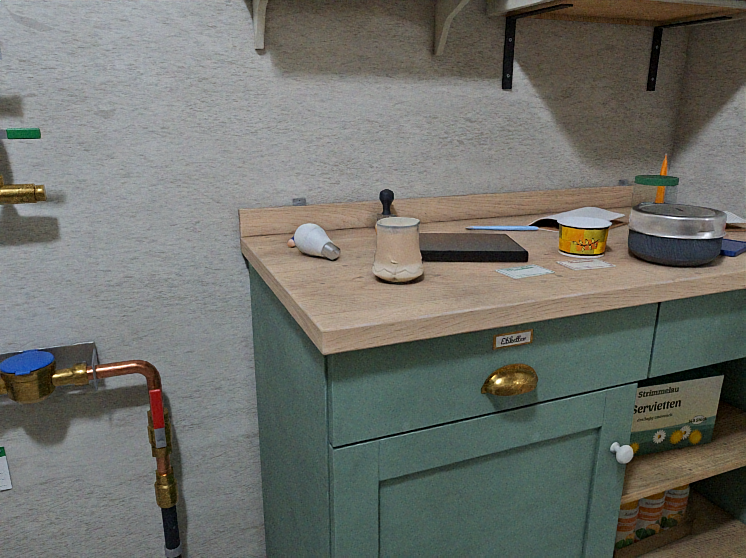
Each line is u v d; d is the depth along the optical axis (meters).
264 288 1.143
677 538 1.448
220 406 1.358
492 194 1.458
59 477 1.262
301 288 0.902
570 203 1.556
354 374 0.797
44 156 1.092
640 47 1.531
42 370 1.094
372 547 0.891
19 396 1.090
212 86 1.168
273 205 1.279
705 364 1.073
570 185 1.566
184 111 1.161
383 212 1.314
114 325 1.221
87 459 1.275
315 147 1.279
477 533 0.980
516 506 0.997
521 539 1.024
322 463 0.865
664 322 1.001
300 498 1.038
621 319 0.961
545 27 1.412
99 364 1.230
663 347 1.017
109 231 1.169
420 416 0.859
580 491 1.049
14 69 1.039
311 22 1.206
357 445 0.831
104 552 1.347
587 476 1.045
